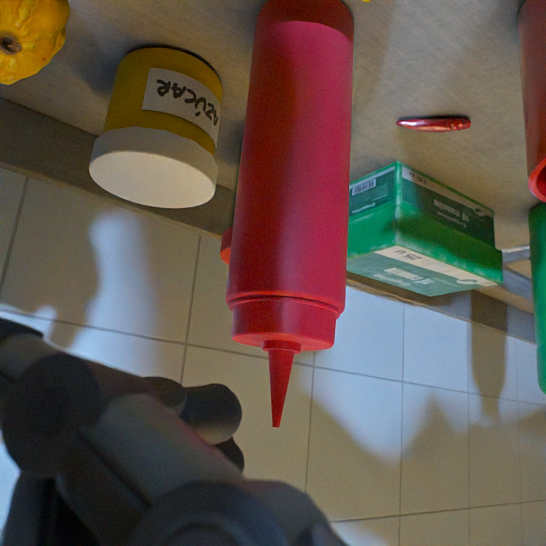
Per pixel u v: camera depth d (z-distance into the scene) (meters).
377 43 0.273
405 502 0.567
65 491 0.069
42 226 0.364
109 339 0.382
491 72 0.287
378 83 0.306
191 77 0.288
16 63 0.211
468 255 0.419
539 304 0.422
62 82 0.332
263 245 0.204
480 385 0.711
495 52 0.271
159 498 0.061
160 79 0.280
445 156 0.381
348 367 0.544
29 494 0.082
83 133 0.388
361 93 0.317
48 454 0.071
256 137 0.224
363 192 0.419
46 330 0.354
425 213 0.401
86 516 0.067
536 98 0.212
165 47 0.291
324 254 0.205
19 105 0.360
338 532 0.495
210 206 0.453
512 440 0.745
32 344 0.086
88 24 0.277
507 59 0.275
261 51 0.241
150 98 0.276
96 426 0.070
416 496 0.581
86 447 0.069
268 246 0.203
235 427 0.125
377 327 0.586
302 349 0.231
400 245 0.373
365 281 0.574
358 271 0.444
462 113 0.327
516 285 0.684
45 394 0.074
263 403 0.464
